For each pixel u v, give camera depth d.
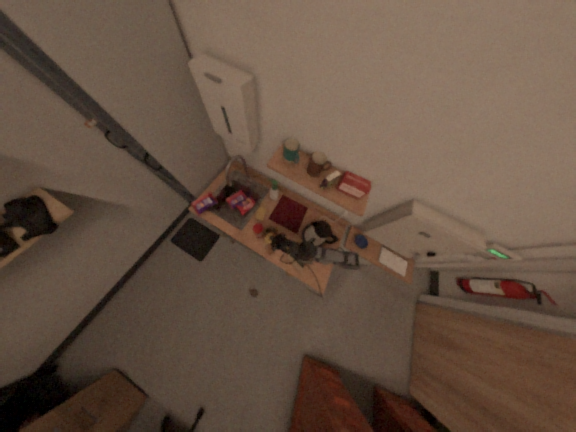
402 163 0.553
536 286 1.148
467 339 1.231
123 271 1.479
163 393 1.262
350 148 0.612
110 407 1.049
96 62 0.430
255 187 1.163
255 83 0.596
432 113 0.405
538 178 0.402
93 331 1.378
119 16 0.429
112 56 0.451
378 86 0.417
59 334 1.214
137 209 1.315
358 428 0.863
